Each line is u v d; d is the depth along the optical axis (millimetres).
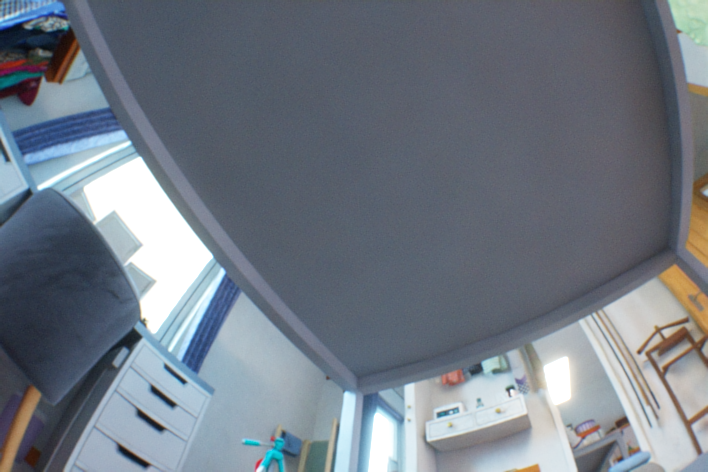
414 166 605
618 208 608
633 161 543
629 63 435
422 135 573
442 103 539
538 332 764
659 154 522
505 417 1264
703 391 732
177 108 562
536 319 794
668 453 663
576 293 748
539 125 538
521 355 1758
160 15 453
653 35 381
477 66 497
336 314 825
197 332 1460
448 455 1445
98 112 1252
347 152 600
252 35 488
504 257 699
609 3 380
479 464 1297
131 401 654
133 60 500
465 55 489
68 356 466
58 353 436
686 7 527
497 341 815
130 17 446
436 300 778
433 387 1940
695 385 796
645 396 967
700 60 908
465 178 610
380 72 518
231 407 1559
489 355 818
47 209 517
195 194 660
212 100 554
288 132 585
